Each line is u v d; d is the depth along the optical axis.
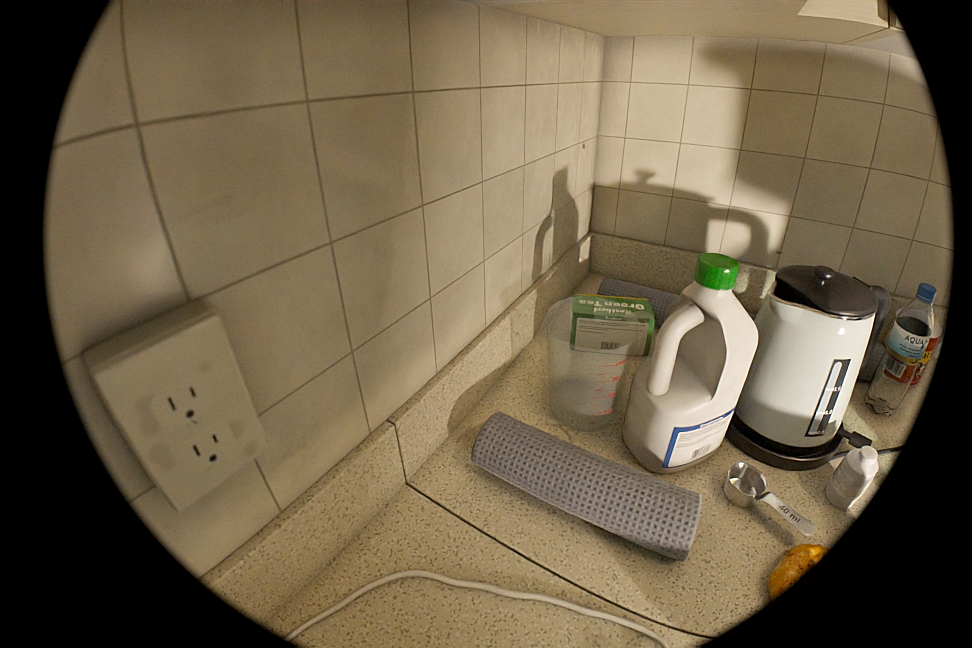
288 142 0.261
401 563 0.359
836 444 0.437
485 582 0.344
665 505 0.357
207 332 0.210
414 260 0.399
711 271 0.380
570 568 0.354
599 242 0.888
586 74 0.696
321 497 0.331
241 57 0.221
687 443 0.423
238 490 0.270
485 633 0.300
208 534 0.249
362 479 0.376
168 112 0.194
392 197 0.356
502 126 0.491
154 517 0.210
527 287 0.661
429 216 0.405
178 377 0.199
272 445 0.292
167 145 0.198
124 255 0.188
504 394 0.578
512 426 0.456
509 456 0.426
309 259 0.294
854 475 0.356
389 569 0.352
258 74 0.233
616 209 0.853
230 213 0.237
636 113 0.765
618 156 0.812
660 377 0.418
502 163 0.509
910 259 0.582
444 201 0.422
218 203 0.229
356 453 0.371
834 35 0.460
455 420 0.516
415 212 0.386
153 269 0.203
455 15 0.375
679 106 0.719
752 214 0.712
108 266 0.182
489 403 0.562
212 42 0.205
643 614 0.309
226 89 0.218
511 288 0.609
